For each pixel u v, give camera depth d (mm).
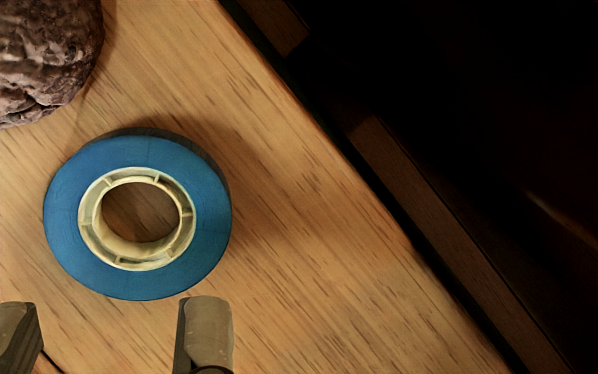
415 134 600
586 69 375
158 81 330
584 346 1324
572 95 357
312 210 341
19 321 265
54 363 364
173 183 329
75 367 359
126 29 325
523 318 1315
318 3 1210
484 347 353
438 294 348
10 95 313
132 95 331
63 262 328
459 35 602
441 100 479
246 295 350
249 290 349
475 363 354
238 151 336
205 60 327
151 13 324
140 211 342
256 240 344
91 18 313
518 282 1301
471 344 352
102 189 330
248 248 345
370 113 1246
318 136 334
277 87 330
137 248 337
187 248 325
